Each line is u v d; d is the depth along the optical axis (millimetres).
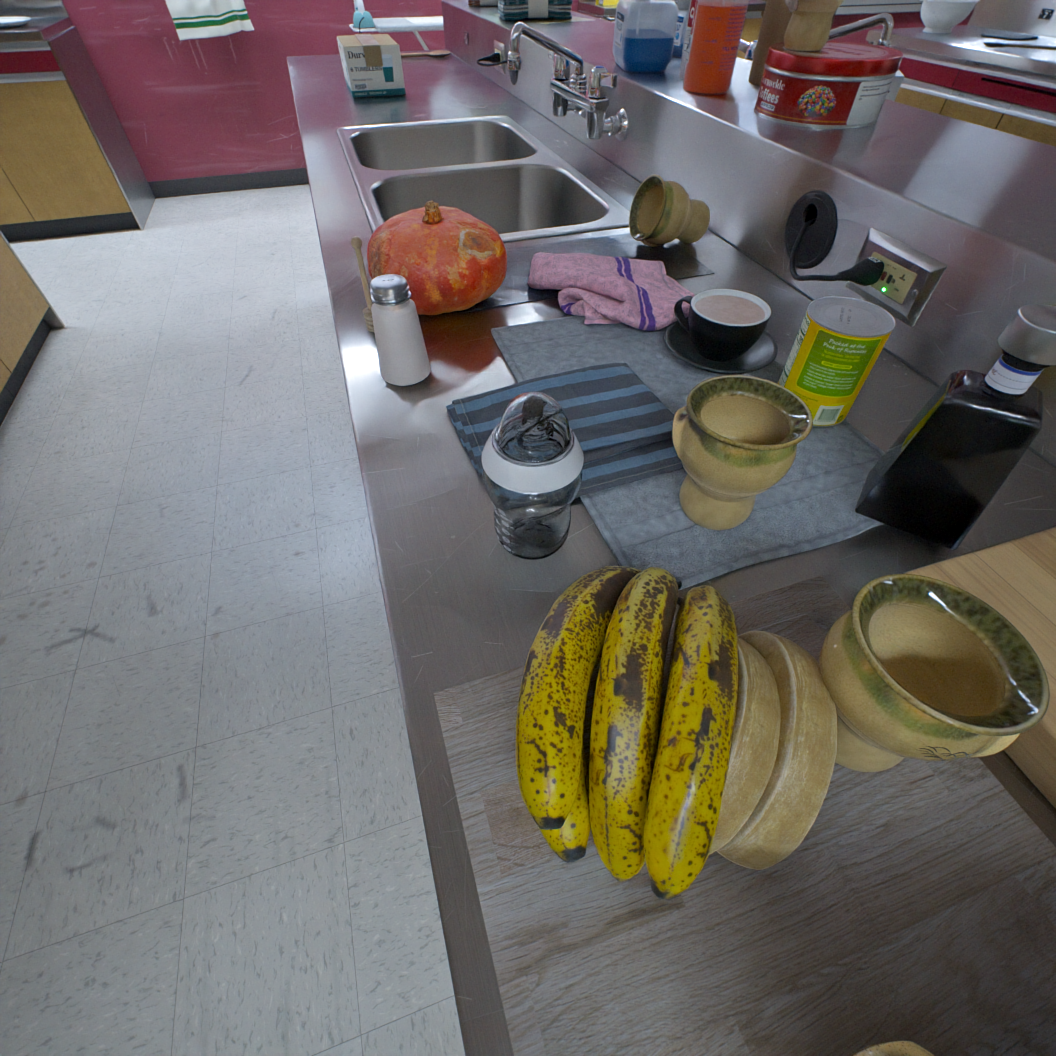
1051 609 360
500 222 1233
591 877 294
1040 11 2563
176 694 1323
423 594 419
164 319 2577
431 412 575
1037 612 359
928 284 590
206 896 1048
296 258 3051
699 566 433
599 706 285
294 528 1687
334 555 1616
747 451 379
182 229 3336
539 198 1209
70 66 2846
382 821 1137
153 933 1010
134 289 2787
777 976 267
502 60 1646
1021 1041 251
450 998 950
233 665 1375
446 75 1862
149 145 3512
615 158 1162
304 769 1206
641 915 283
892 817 314
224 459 1904
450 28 2114
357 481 1831
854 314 503
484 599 416
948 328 585
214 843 1109
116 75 3245
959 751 259
